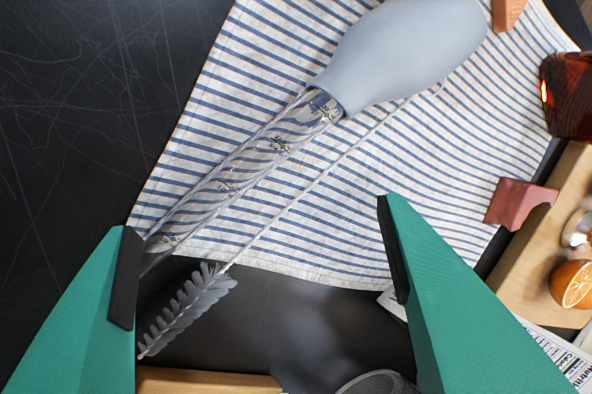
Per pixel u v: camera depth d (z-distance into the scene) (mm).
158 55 159
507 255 402
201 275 242
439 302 79
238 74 182
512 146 322
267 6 167
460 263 85
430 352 76
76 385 72
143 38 151
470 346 73
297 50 189
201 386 264
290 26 179
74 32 137
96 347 80
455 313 77
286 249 263
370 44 166
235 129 200
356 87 179
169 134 184
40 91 142
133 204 195
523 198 322
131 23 145
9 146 148
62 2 130
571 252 454
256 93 193
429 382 80
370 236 296
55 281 194
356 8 189
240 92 189
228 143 202
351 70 175
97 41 143
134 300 97
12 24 127
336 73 177
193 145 193
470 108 274
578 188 381
